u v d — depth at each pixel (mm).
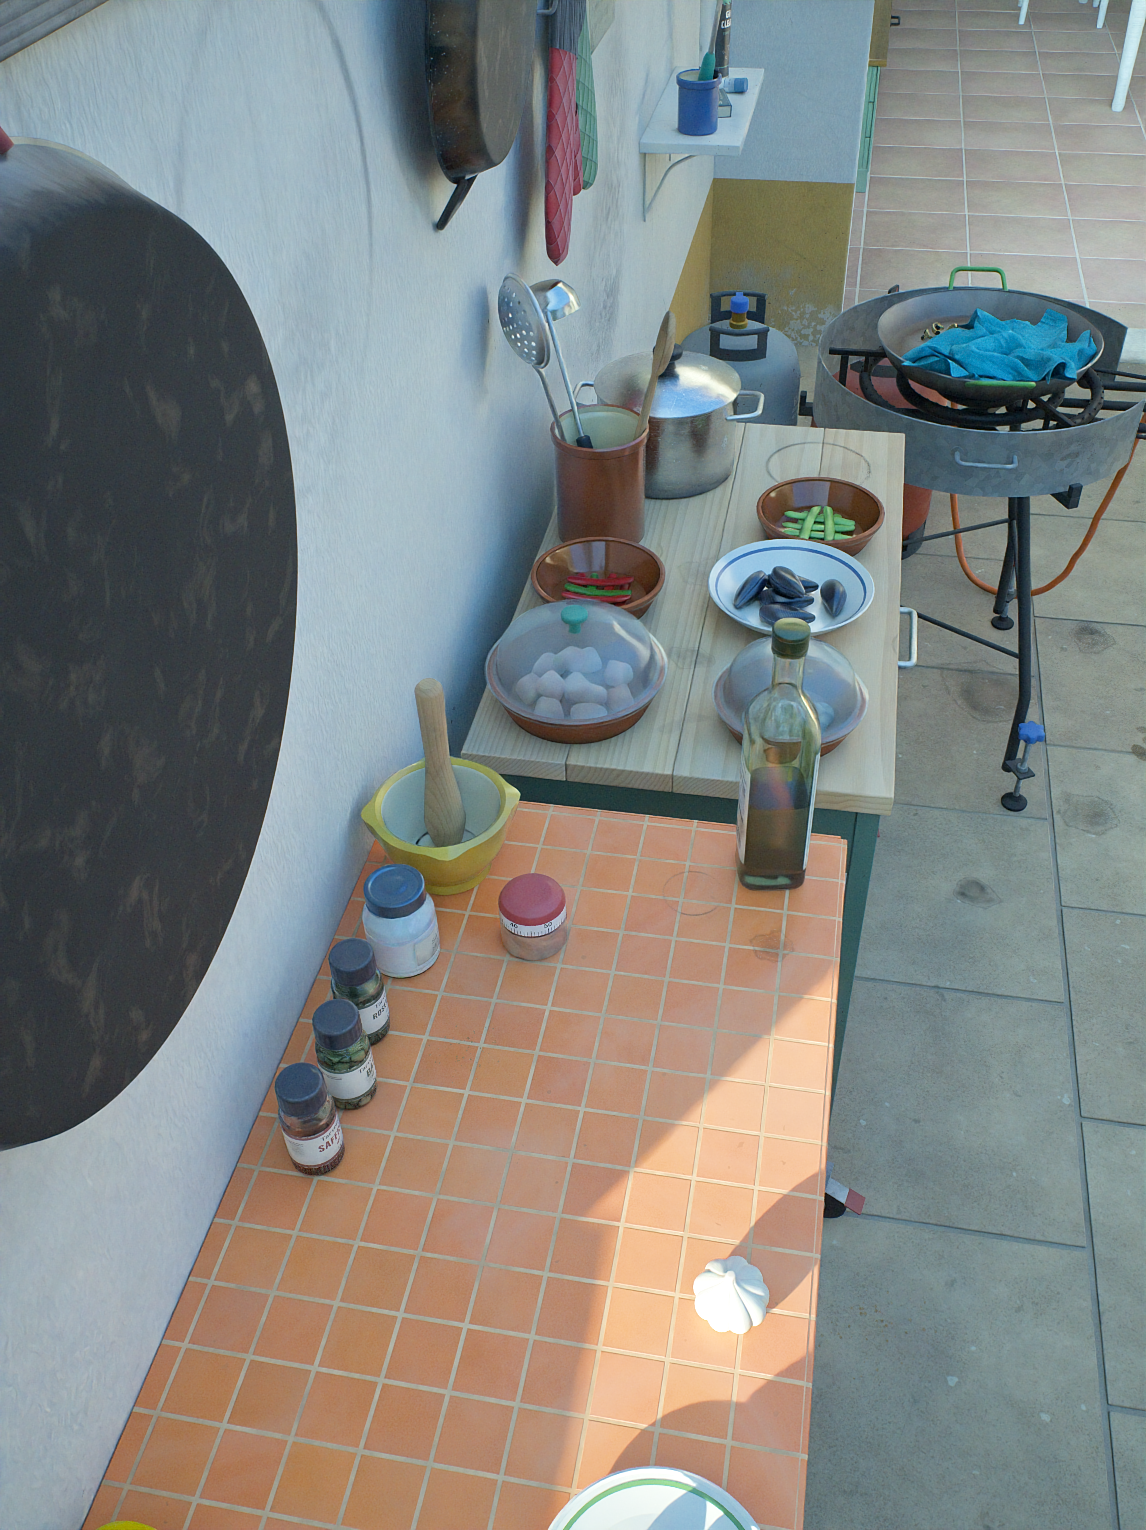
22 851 606
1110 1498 1729
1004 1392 1826
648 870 1363
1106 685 2933
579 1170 1114
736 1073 1180
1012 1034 2260
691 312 3743
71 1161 857
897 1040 2256
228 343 741
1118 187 5134
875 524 1765
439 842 1348
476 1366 996
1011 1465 1757
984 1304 1917
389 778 1345
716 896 1335
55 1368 865
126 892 717
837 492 1853
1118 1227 1999
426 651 1525
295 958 1215
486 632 1794
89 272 589
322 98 1072
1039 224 4880
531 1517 919
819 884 1343
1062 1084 2185
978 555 3317
